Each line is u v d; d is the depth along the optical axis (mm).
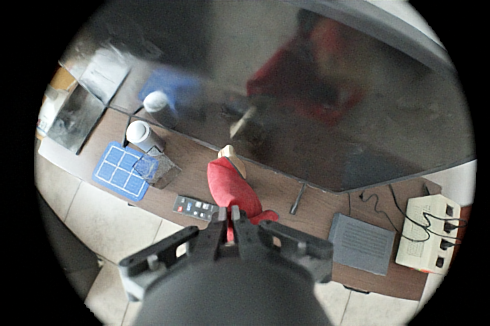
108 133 559
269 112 259
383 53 127
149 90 325
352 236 508
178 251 993
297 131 279
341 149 281
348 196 574
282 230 133
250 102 253
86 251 884
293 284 57
